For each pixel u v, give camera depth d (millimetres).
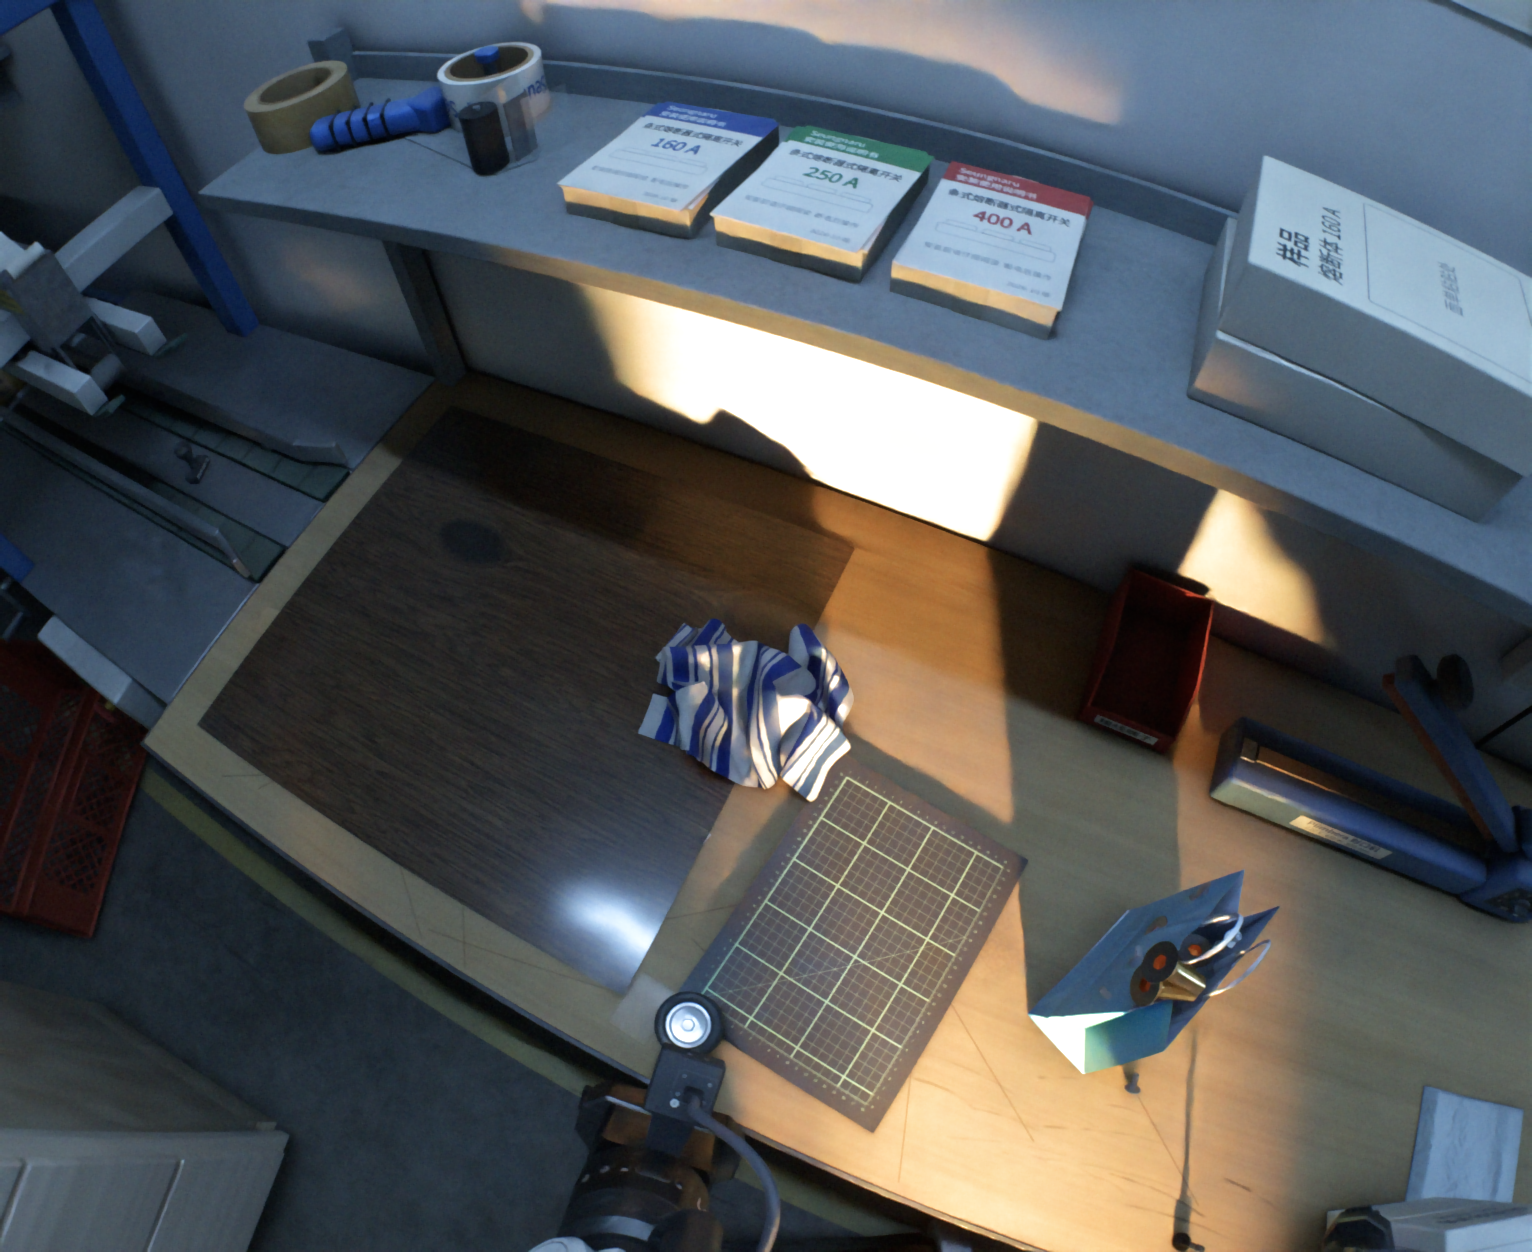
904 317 491
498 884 776
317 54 707
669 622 927
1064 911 750
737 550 976
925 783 824
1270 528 745
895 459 933
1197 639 844
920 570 957
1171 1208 596
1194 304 503
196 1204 907
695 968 731
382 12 686
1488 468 374
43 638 956
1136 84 487
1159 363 470
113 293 1534
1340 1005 676
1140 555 868
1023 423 801
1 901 1442
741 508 1008
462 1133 1265
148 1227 808
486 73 625
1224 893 554
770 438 1003
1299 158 468
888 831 796
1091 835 788
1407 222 405
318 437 1107
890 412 876
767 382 924
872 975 724
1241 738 769
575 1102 1300
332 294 1159
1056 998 684
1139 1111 646
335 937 1447
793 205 512
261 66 804
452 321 1087
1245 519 754
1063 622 917
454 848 795
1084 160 554
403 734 861
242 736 860
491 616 937
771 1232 354
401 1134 1259
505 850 794
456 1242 1163
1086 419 452
